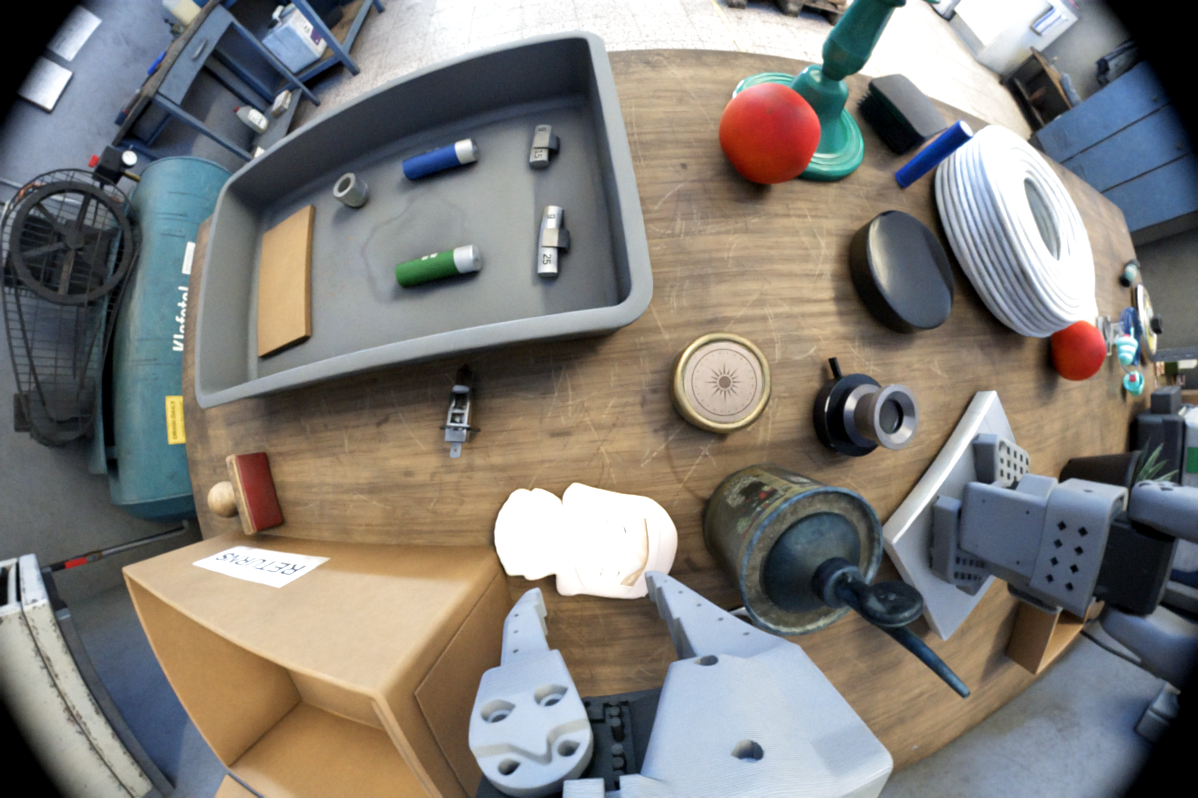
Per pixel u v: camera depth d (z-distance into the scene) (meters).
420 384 0.173
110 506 0.458
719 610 0.078
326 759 0.134
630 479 0.165
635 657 0.168
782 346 0.158
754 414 0.143
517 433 0.169
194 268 0.193
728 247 0.159
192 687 0.096
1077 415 0.131
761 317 0.158
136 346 0.441
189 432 0.195
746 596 0.109
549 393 0.167
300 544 0.169
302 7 0.556
